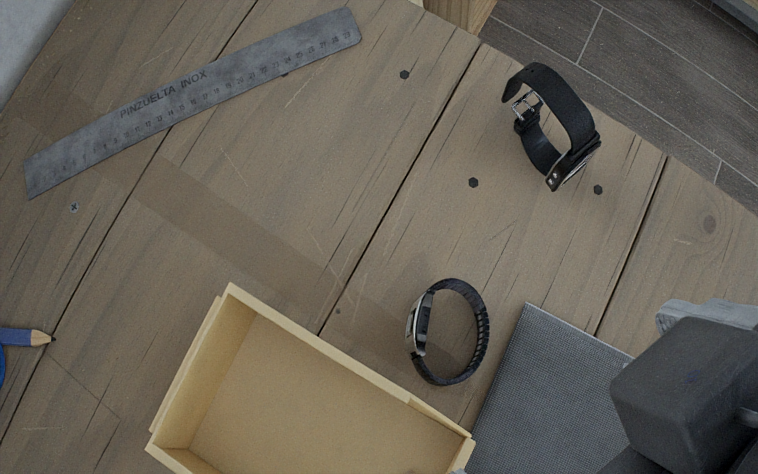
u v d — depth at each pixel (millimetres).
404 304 447
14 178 482
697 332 153
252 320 441
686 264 446
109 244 464
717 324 150
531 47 1386
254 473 419
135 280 457
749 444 127
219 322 382
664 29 1394
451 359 437
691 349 148
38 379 441
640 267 447
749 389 131
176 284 455
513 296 445
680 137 1326
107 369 442
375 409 427
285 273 455
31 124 493
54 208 473
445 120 478
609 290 444
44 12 530
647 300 441
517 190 464
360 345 441
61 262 462
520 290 446
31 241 468
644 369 154
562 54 1380
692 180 462
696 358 143
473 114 479
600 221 456
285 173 472
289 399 431
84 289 457
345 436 424
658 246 450
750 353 131
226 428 427
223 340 402
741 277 442
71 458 426
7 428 436
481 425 421
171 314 450
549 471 410
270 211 466
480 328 432
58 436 430
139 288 455
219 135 482
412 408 427
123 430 431
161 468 424
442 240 457
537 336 432
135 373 441
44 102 498
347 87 487
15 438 430
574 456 411
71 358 444
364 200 465
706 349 143
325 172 471
